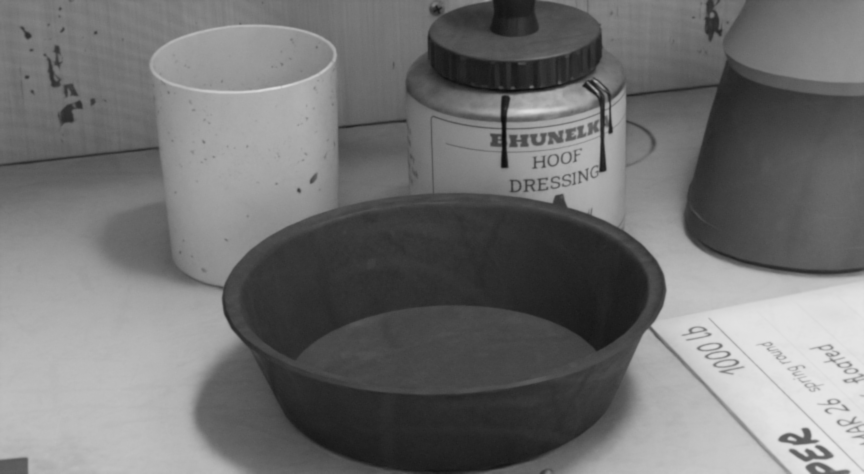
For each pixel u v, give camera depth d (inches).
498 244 41.28
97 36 47.20
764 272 42.90
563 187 42.34
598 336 39.91
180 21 47.45
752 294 42.15
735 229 43.19
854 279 42.56
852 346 40.18
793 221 42.72
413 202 41.38
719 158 43.66
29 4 46.64
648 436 37.89
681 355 40.05
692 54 50.19
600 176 42.76
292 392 36.95
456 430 36.15
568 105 41.82
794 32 42.95
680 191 46.06
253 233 42.27
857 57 42.55
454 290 41.48
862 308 41.39
